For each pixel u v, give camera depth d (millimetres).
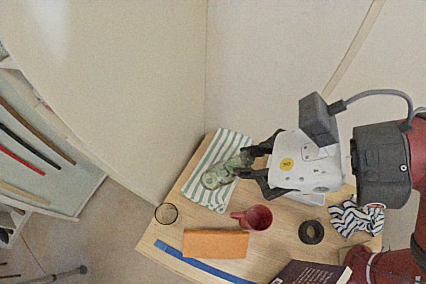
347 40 200
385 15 114
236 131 624
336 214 440
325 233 415
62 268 776
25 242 806
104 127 199
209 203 469
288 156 187
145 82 239
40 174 629
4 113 369
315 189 162
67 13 77
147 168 367
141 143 305
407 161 73
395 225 347
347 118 340
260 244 409
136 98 237
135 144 287
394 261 181
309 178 152
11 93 372
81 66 125
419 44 102
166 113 349
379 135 98
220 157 578
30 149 539
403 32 112
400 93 62
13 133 424
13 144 455
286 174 177
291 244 403
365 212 386
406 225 295
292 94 381
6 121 390
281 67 334
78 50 112
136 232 1070
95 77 149
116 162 252
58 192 818
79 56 116
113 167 249
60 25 79
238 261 380
